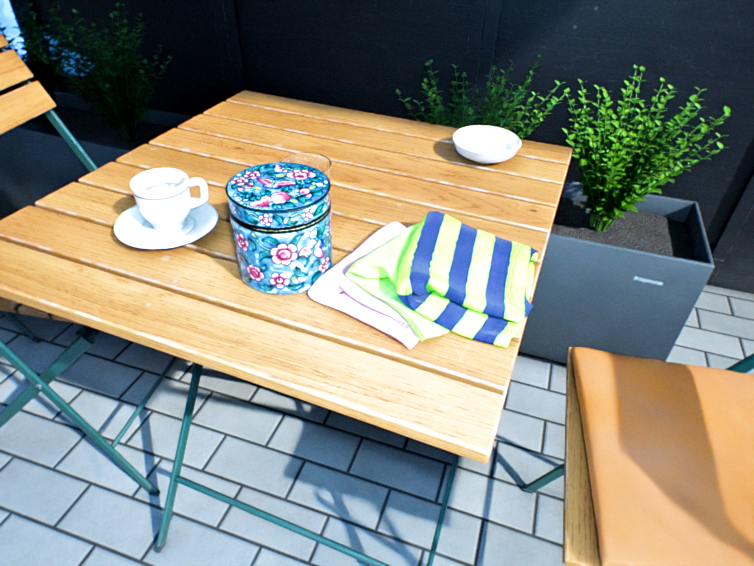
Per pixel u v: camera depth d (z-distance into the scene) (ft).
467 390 1.482
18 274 1.829
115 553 3.415
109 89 5.246
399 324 1.673
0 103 3.298
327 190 1.693
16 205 5.941
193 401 3.348
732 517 2.013
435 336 1.647
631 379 2.534
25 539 3.475
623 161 3.776
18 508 3.633
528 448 4.108
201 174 2.436
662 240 4.328
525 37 5.057
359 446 4.072
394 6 5.273
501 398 1.464
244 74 6.202
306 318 1.695
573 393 2.608
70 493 3.721
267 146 2.708
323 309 1.731
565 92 4.150
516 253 1.908
